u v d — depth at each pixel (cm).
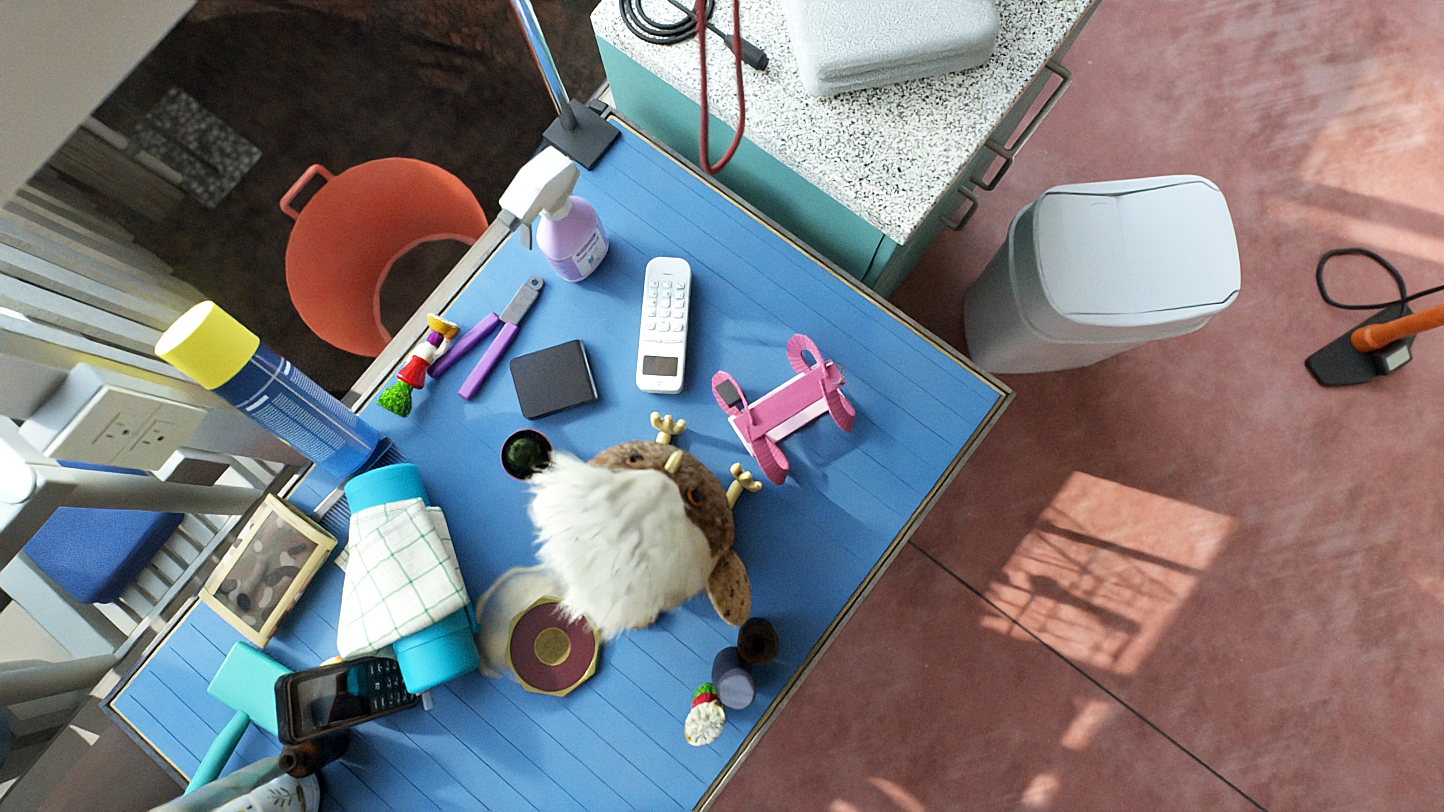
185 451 90.2
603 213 87.3
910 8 75.4
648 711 78.1
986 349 152.0
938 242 167.9
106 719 98.4
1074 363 153.5
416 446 83.9
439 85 180.0
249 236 176.0
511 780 77.7
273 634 79.0
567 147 88.0
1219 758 148.2
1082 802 148.1
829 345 83.5
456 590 73.9
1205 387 160.0
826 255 95.3
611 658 79.2
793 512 80.7
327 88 181.3
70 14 42.9
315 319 147.1
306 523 80.0
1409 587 151.6
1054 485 158.2
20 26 41.3
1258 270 163.5
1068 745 149.9
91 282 117.8
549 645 78.8
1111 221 123.8
